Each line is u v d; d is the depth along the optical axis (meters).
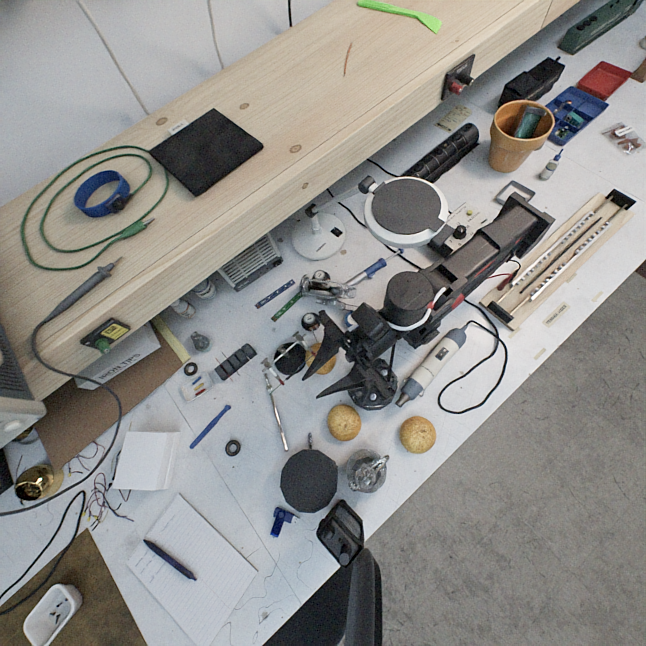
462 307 0.768
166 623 0.602
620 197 0.795
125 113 0.522
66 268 0.424
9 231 0.463
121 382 0.703
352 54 0.531
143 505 0.680
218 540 0.637
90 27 0.430
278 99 0.509
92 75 0.465
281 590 0.602
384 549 1.365
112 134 0.530
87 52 0.445
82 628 0.610
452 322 0.757
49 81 0.440
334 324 0.487
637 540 1.291
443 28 0.531
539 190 0.866
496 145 0.832
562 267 0.750
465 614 1.262
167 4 0.464
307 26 0.572
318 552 0.618
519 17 0.531
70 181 0.484
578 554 1.294
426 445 0.639
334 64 0.526
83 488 0.705
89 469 0.719
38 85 0.436
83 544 0.662
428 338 0.626
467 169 0.916
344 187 0.938
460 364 0.720
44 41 0.413
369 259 0.842
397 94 0.485
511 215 0.550
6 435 0.332
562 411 1.489
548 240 0.796
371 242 0.860
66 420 0.684
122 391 0.695
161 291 0.435
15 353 0.389
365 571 0.677
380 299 0.797
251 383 0.753
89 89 0.473
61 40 0.422
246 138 0.470
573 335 1.609
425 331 0.675
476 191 0.886
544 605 1.248
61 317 0.401
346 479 0.659
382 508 0.634
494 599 1.269
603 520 1.326
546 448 1.441
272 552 0.626
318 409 0.716
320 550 0.619
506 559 1.311
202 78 0.560
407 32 0.537
